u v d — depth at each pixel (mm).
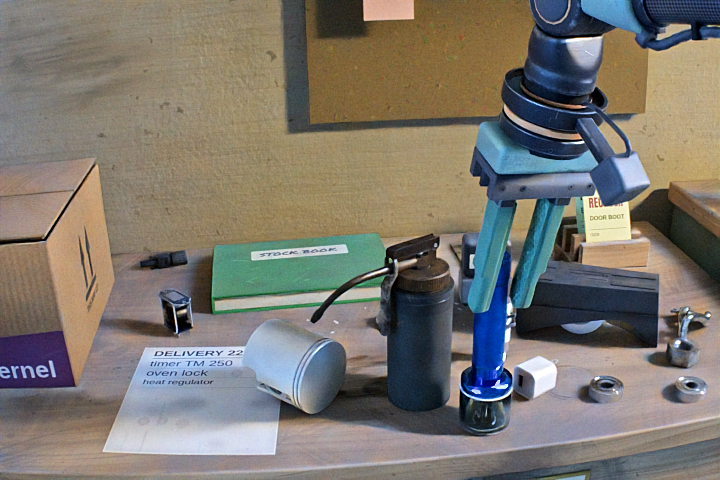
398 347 646
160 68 947
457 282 907
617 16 402
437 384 656
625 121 1033
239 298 845
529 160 486
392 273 621
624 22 401
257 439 627
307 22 931
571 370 714
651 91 1021
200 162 996
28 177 809
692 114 1039
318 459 602
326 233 1049
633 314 729
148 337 796
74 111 954
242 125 985
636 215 1086
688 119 1041
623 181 420
